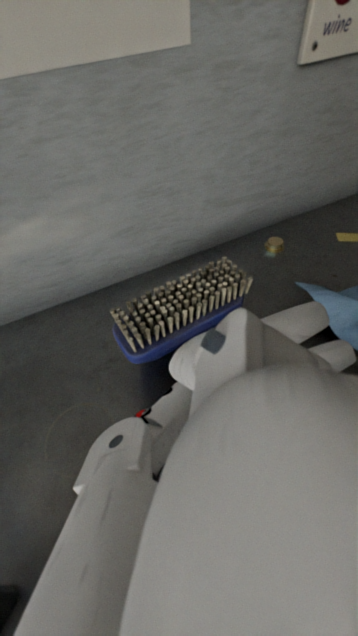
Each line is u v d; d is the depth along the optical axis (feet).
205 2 0.861
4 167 0.922
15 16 0.719
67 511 0.809
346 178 1.680
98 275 1.375
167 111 1.019
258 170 1.365
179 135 1.093
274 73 1.091
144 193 1.192
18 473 0.888
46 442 0.943
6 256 1.120
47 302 1.353
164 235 1.385
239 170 1.319
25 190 0.993
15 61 0.771
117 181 1.110
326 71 1.177
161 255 1.463
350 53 1.143
